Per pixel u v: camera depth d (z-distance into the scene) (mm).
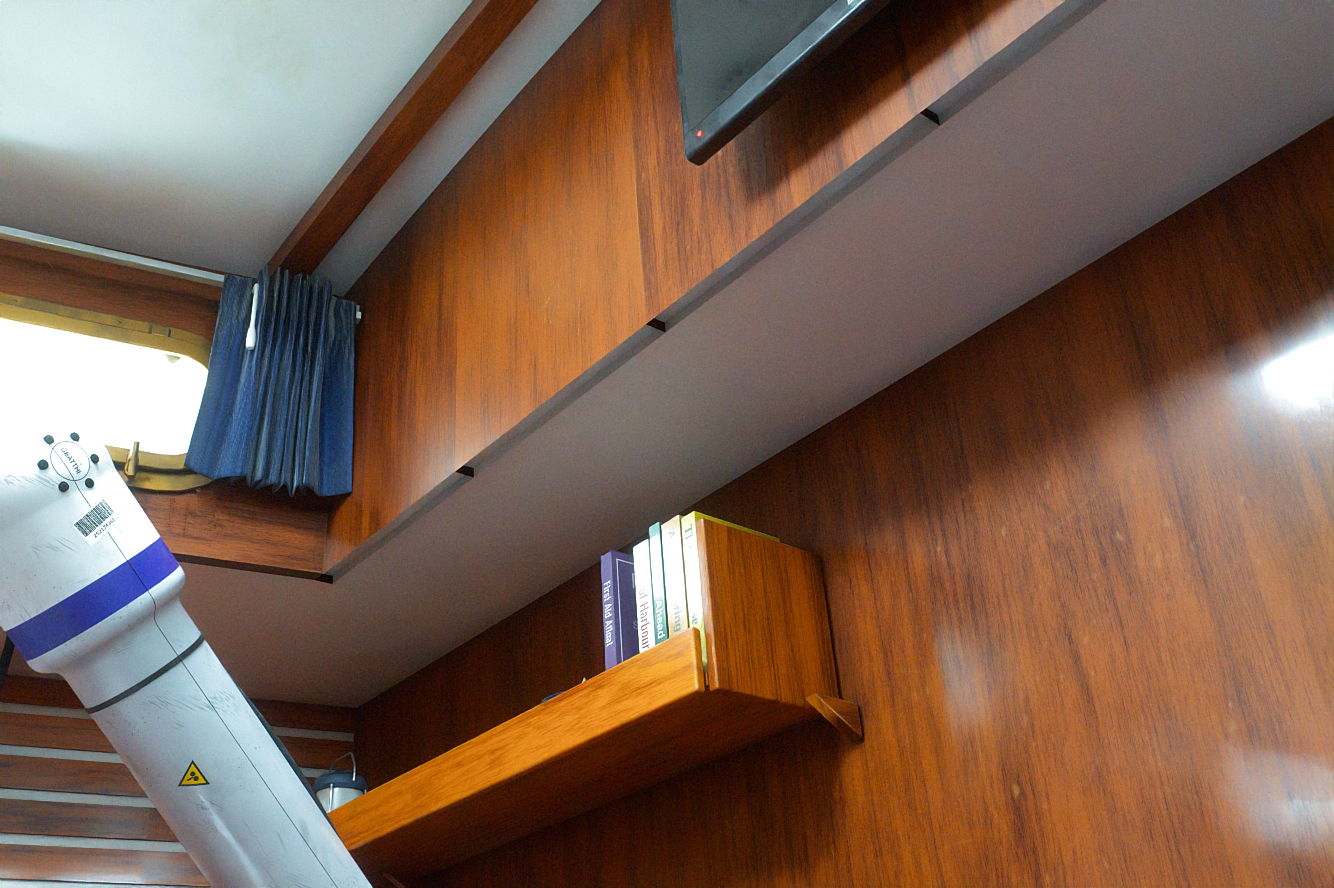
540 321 1423
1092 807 1080
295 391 1697
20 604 926
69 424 958
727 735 1375
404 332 1703
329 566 1685
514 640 1854
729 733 1370
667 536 1391
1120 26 982
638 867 1509
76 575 928
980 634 1219
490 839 1698
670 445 1487
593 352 1319
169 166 1671
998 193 1141
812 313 1280
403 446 1609
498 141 1639
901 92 1056
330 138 1663
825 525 1423
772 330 1301
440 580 1764
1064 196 1150
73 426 960
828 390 1406
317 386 1712
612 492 1577
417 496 1541
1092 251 1222
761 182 1173
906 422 1370
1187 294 1145
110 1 1459
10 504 910
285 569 1676
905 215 1159
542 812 1597
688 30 1216
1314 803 942
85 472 946
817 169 1114
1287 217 1089
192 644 988
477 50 1525
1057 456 1206
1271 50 1012
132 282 1767
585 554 1722
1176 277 1158
